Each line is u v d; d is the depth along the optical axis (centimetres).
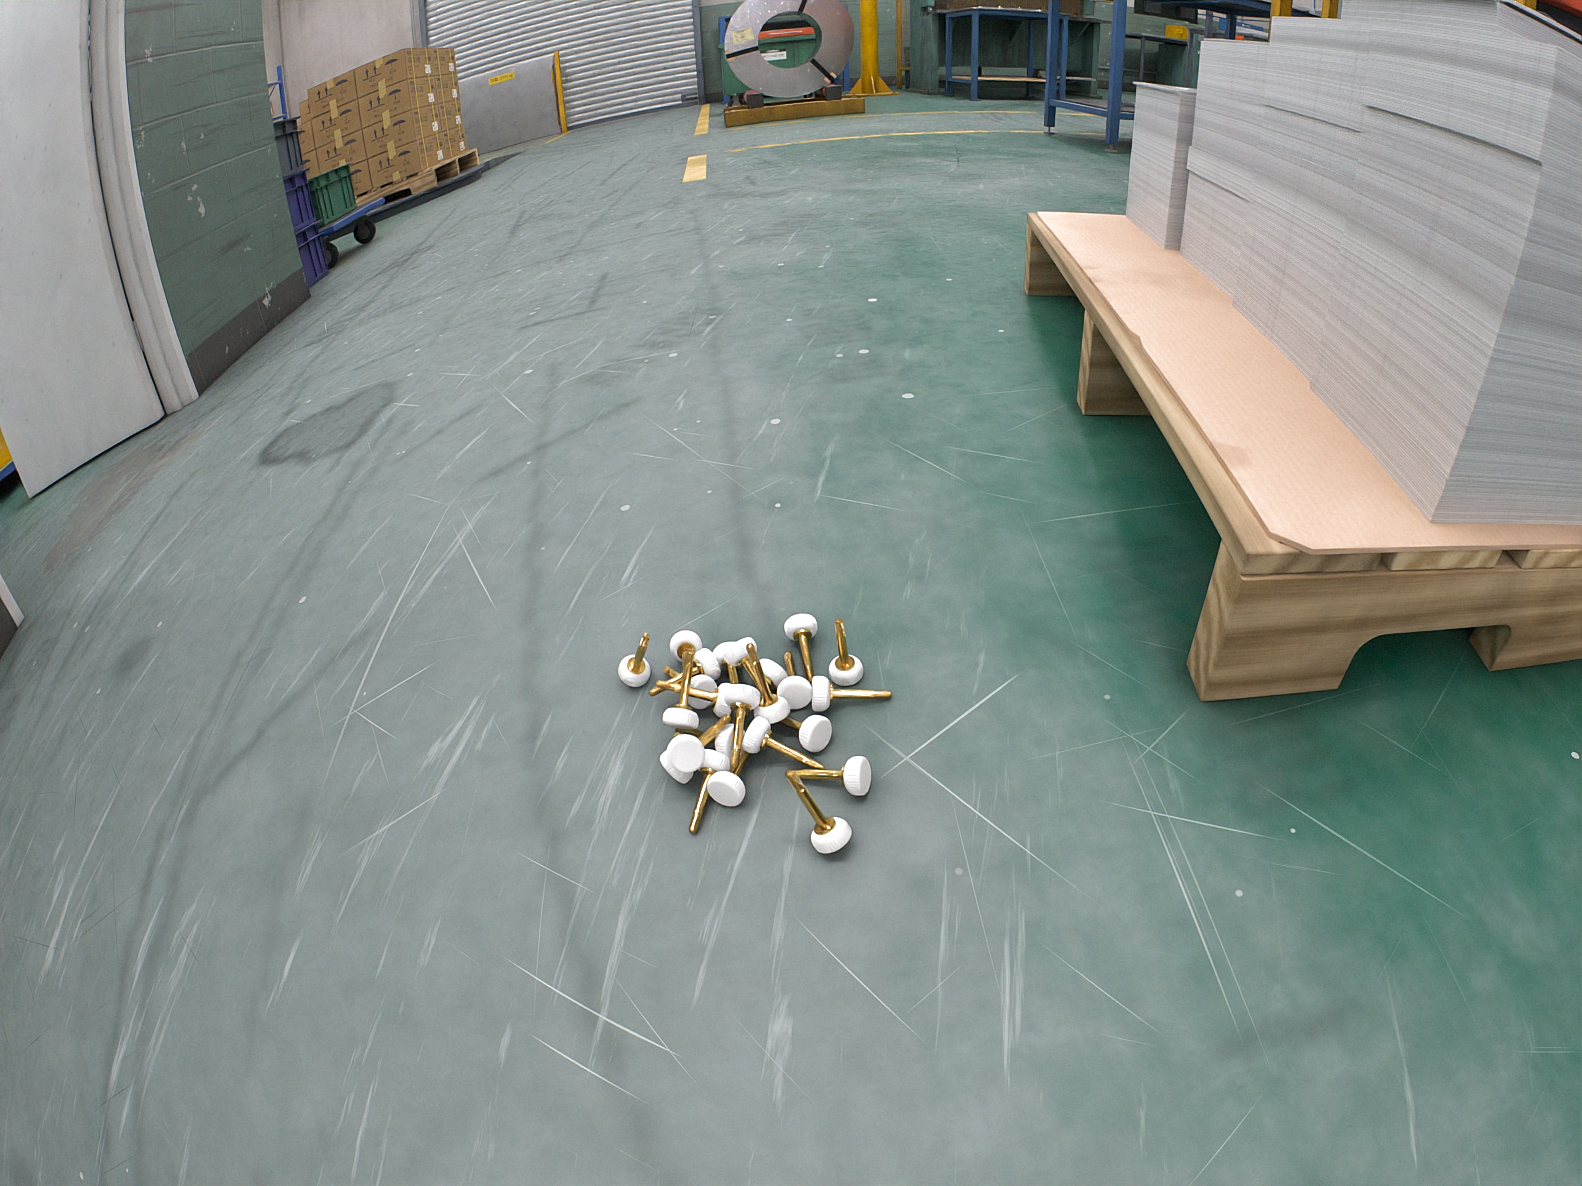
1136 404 80.5
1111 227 98.6
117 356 89.6
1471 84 30.2
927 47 524.6
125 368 92.8
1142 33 676.1
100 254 71.3
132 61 50.0
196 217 100.5
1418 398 44.0
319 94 237.7
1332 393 55.3
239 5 83.7
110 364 89.3
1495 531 44.0
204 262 108.9
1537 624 48.9
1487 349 36.0
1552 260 31.3
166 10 52.8
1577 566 44.9
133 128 61.9
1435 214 38.1
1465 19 29.2
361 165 281.2
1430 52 32.7
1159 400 56.2
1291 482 47.1
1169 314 70.4
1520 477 42.1
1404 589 44.8
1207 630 48.9
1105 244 90.6
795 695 48.9
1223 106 68.3
